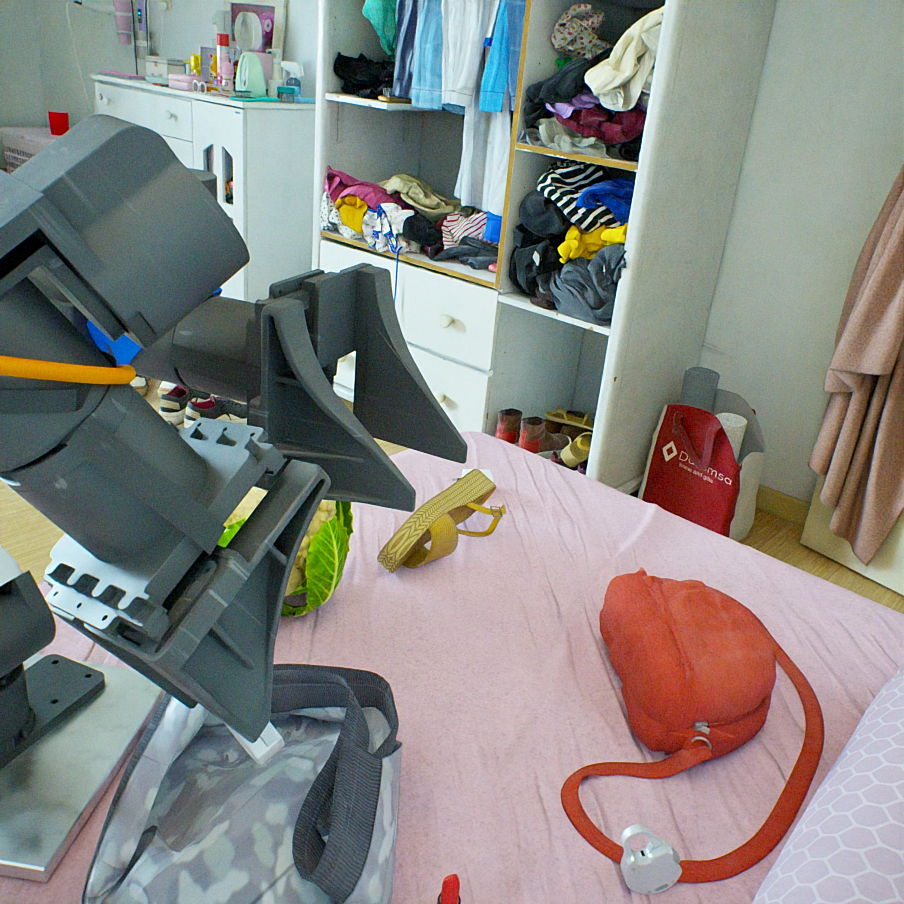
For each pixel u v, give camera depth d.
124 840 0.637
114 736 0.767
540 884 0.688
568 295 2.260
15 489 0.319
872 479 2.160
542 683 0.914
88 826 0.700
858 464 2.166
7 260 0.295
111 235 0.298
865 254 2.053
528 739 0.827
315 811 0.659
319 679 0.789
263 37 3.478
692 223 2.268
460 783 0.774
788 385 2.458
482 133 2.549
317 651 0.924
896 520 2.172
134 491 0.317
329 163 2.808
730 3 2.041
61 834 0.671
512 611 1.026
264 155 3.202
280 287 0.459
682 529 1.247
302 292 0.473
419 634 0.968
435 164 3.061
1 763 0.721
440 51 2.395
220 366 0.471
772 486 2.566
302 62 3.407
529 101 2.204
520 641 0.975
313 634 0.948
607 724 0.865
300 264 3.499
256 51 3.518
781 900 0.561
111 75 3.591
